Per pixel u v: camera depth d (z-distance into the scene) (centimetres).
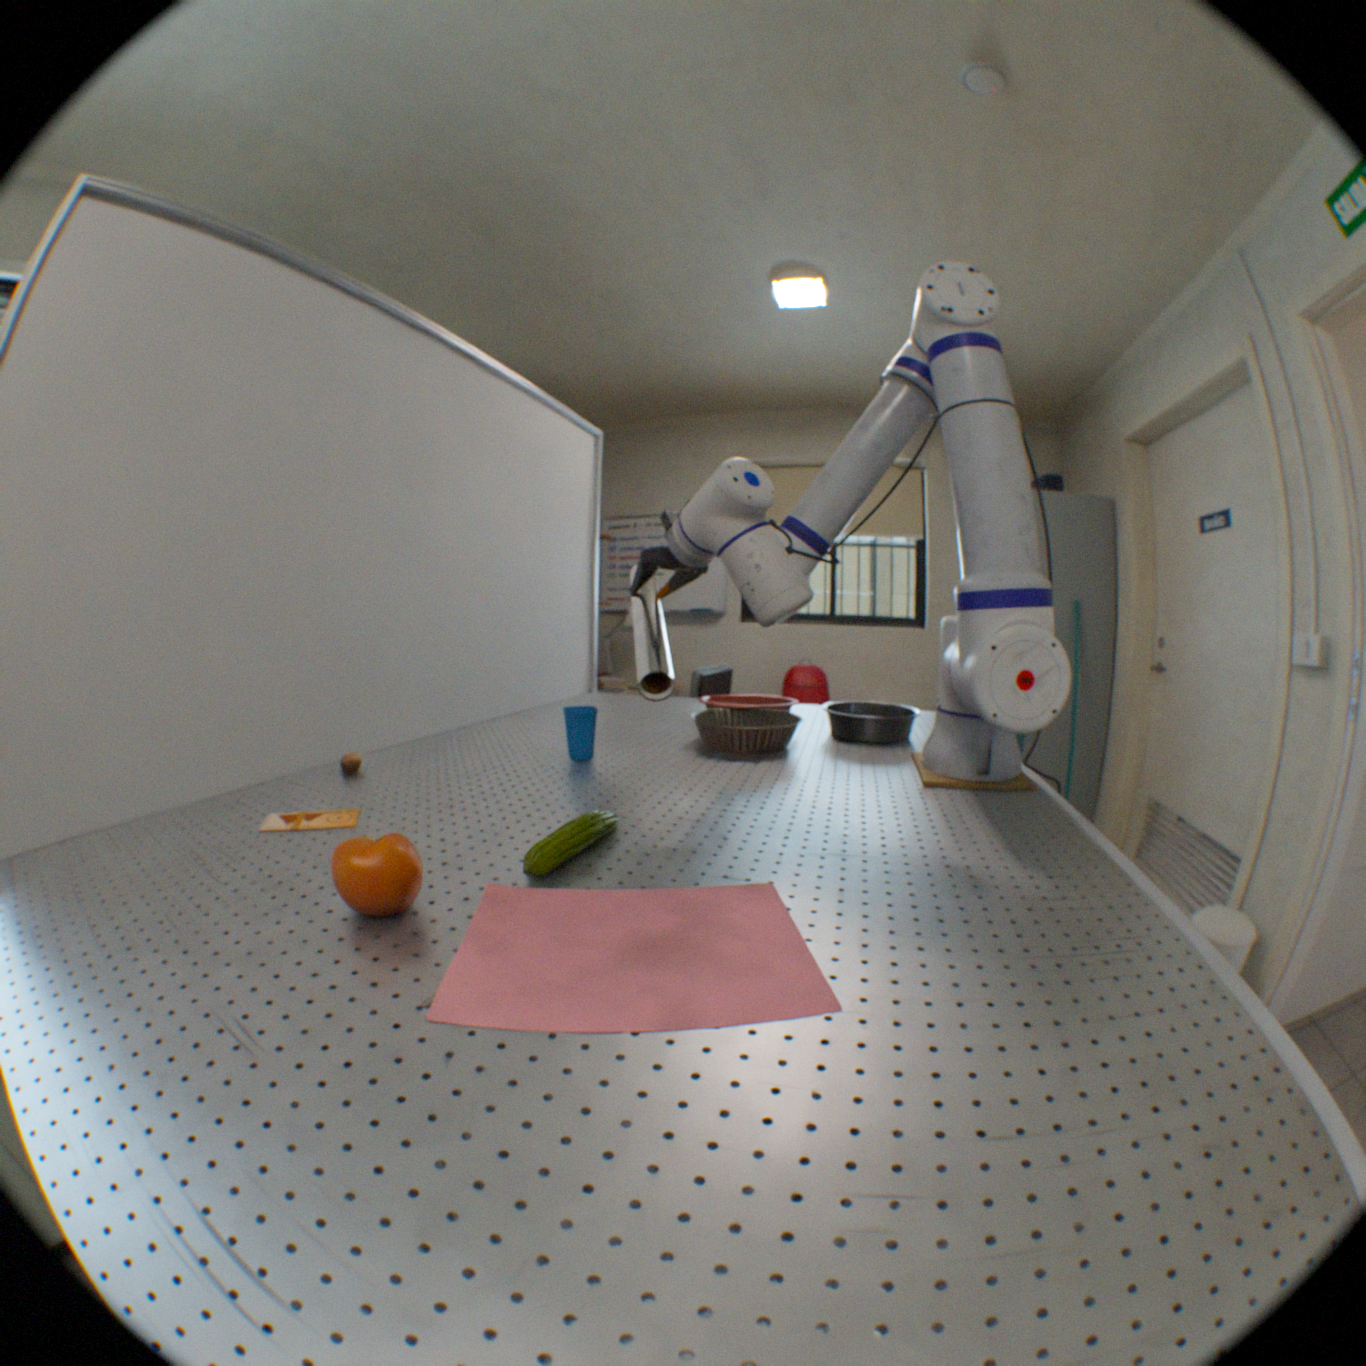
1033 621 63.4
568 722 98.2
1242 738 108.2
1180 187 47.1
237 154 45.1
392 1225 12.5
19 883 20.2
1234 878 101.9
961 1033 27.9
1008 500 63.7
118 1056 13.0
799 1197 17.3
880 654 287.3
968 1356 5.5
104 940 22.3
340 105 47.3
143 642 48.6
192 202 51.5
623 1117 22.9
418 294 145.2
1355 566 48.6
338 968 32.0
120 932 24.6
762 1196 17.4
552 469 158.4
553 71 56.8
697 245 134.3
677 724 138.1
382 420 90.8
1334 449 46.8
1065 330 144.4
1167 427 137.3
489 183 94.6
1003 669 64.7
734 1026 31.2
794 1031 30.4
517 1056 27.0
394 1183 15.2
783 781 89.1
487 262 134.3
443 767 90.9
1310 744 67.8
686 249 136.7
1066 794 197.3
